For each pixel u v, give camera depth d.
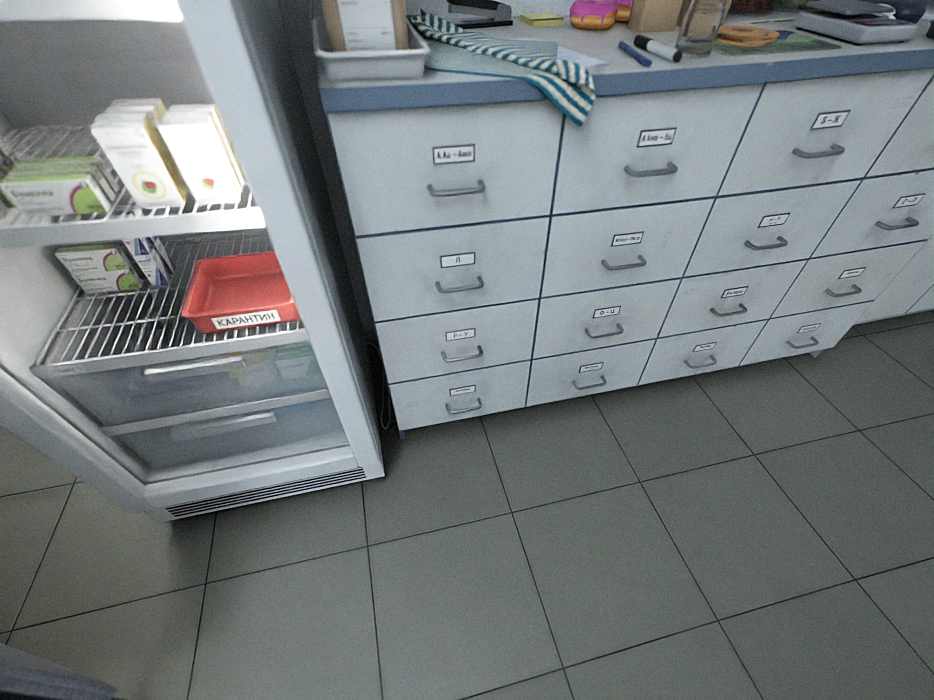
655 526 1.173
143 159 0.622
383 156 0.725
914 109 0.921
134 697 0.909
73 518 1.162
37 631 0.988
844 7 0.863
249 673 0.938
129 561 1.090
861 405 1.469
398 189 0.771
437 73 0.692
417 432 1.366
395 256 0.866
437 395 1.210
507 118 0.730
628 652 0.975
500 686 0.929
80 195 0.636
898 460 1.326
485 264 0.932
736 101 0.808
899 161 1.011
